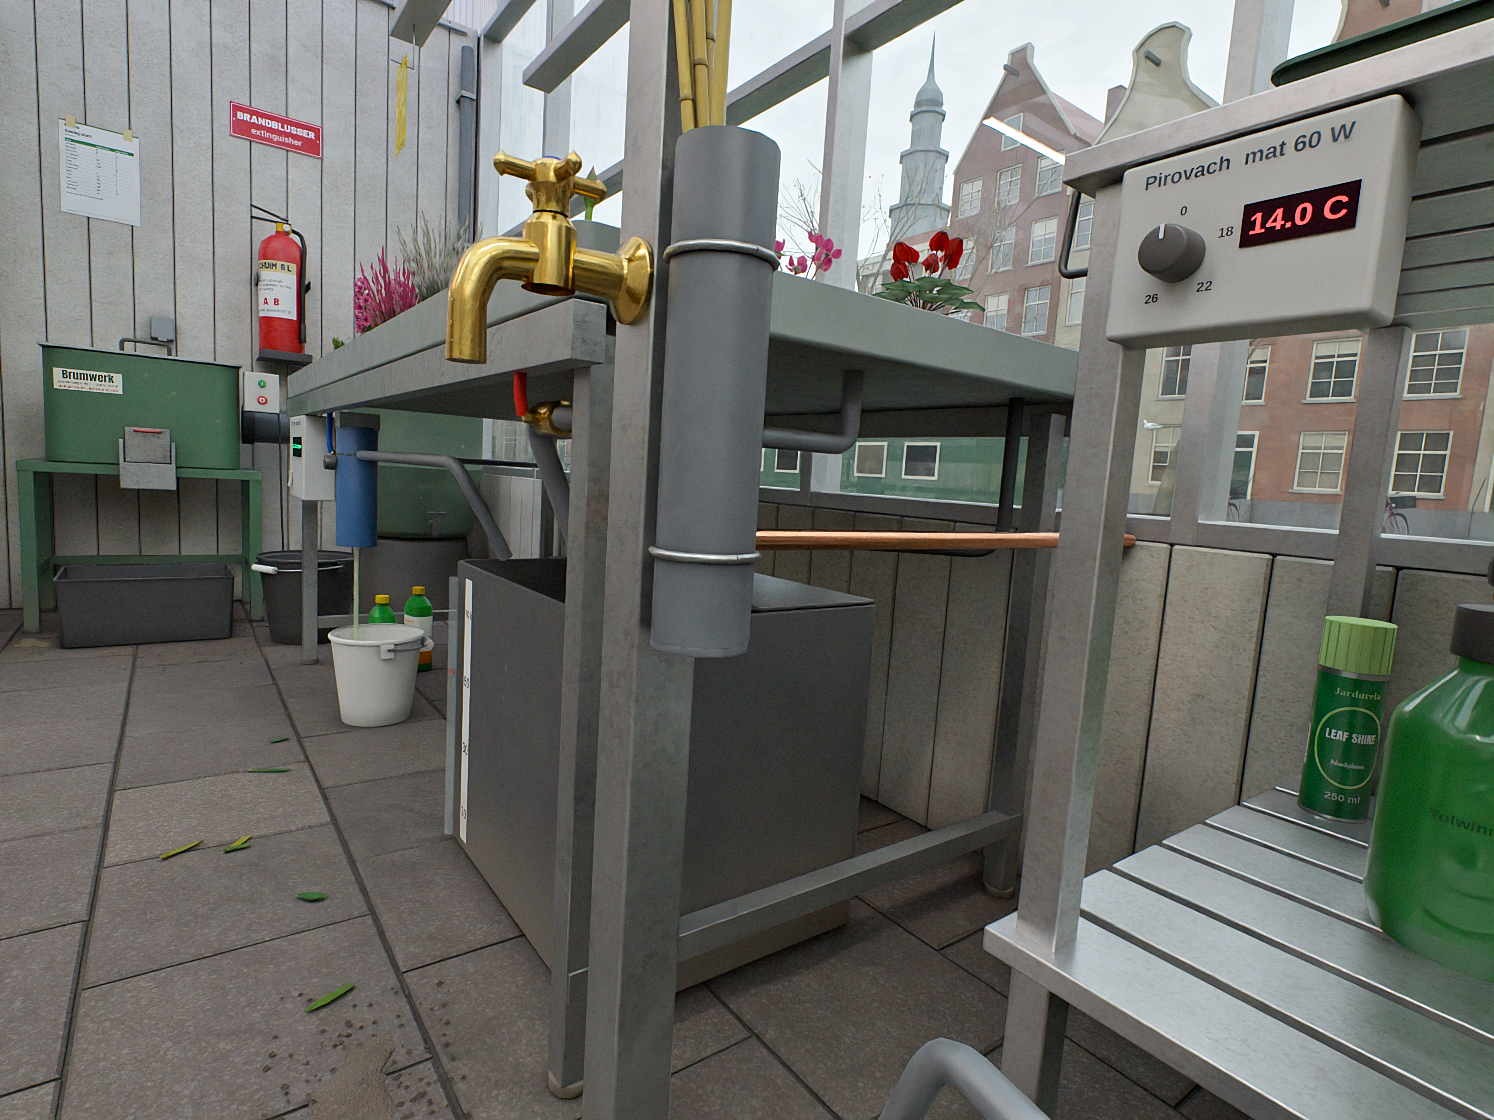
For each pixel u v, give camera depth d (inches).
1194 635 39.69
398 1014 32.97
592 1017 22.71
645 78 19.35
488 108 129.66
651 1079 22.44
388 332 44.24
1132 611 42.21
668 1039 22.62
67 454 91.77
